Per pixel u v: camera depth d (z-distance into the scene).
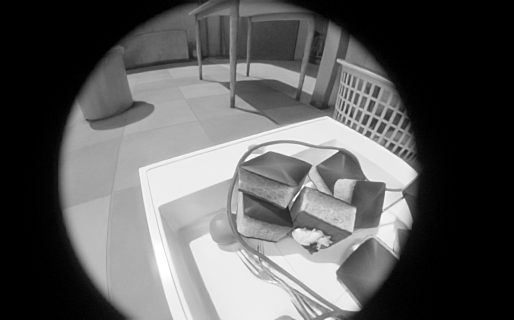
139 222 0.307
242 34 1.997
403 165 0.293
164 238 0.175
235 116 0.684
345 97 0.570
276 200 0.201
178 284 0.142
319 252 0.238
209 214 0.273
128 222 0.306
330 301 0.187
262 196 0.211
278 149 0.311
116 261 0.248
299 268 0.221
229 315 0.177
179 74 1.347
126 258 0.254
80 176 0.394
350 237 0.256
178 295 0.135
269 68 1.684
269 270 0.202
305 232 0.203
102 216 0.310
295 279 0.205
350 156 0.299
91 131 0.584
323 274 0.213
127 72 1.598
